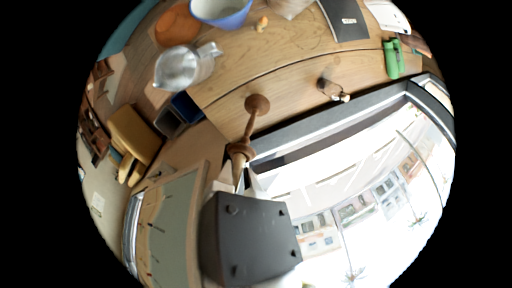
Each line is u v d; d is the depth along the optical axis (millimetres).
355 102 261
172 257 116
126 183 1083
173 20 59
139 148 734
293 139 334
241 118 288
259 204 70
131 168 1037
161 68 100
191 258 109
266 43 168
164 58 92
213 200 55
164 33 72
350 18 93
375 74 209
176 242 154
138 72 530
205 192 79
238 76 212
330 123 309
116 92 461
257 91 244
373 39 122
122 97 579
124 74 407
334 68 212
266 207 71
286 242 55
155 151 964
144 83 663
